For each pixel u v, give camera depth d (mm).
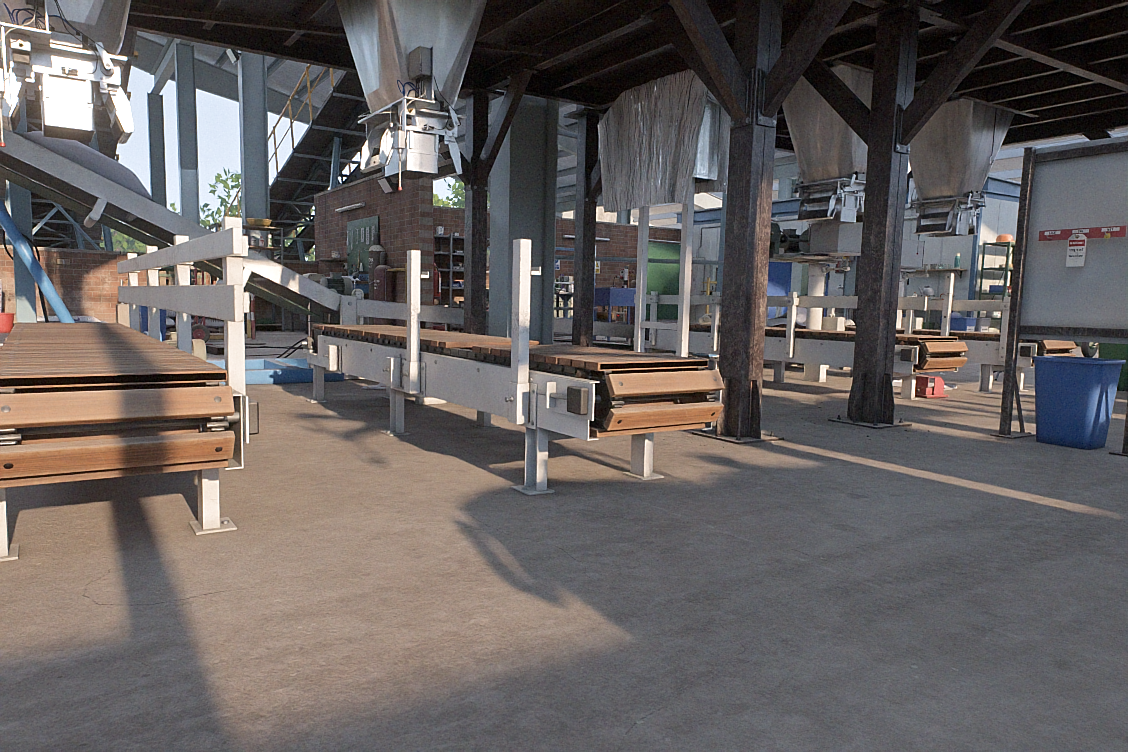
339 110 14101
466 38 3819
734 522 2312
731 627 1561
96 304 12475
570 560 1937
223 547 1979
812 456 3363
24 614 1555
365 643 1450
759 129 3572
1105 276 3683
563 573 1844
